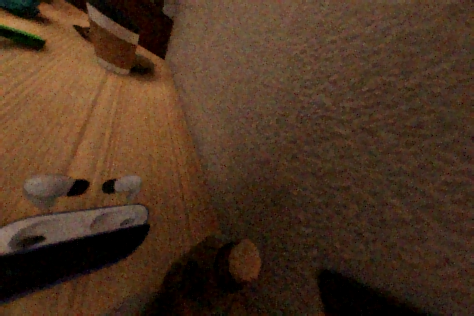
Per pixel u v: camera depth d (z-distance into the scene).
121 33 0.201
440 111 0.053
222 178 0.163
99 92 0.181
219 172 0.169
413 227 0.055
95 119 0.149
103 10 0.178
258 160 0.122
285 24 0.114
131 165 0.138
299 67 0.100
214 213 0.160
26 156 0.094
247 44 0.151
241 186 0.136
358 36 0.075
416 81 0.058
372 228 0.064
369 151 0.067
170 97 0.309
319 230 0.080
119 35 0.202
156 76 0.345
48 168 0.097
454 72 0.051
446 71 0.052
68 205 0.091
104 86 0.196
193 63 0.290
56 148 0.108
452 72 0.051
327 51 0.086
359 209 0.068
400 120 0.060
